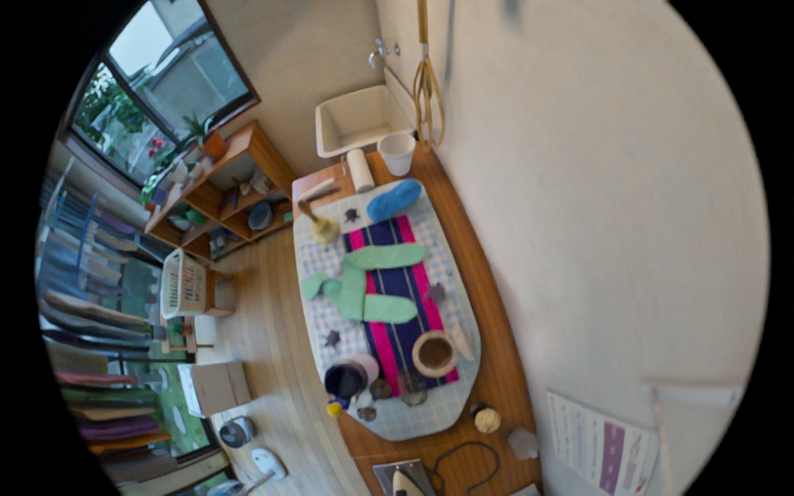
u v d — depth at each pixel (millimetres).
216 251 1349
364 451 385
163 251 1050
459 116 383
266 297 1310
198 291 1044
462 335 353
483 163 375
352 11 445
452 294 467
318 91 801
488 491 304
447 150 531
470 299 491
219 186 1050
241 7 215
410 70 515
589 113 115
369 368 365
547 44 105
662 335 80
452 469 350
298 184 645
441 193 587
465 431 388
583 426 183
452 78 328
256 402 1066
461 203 576
